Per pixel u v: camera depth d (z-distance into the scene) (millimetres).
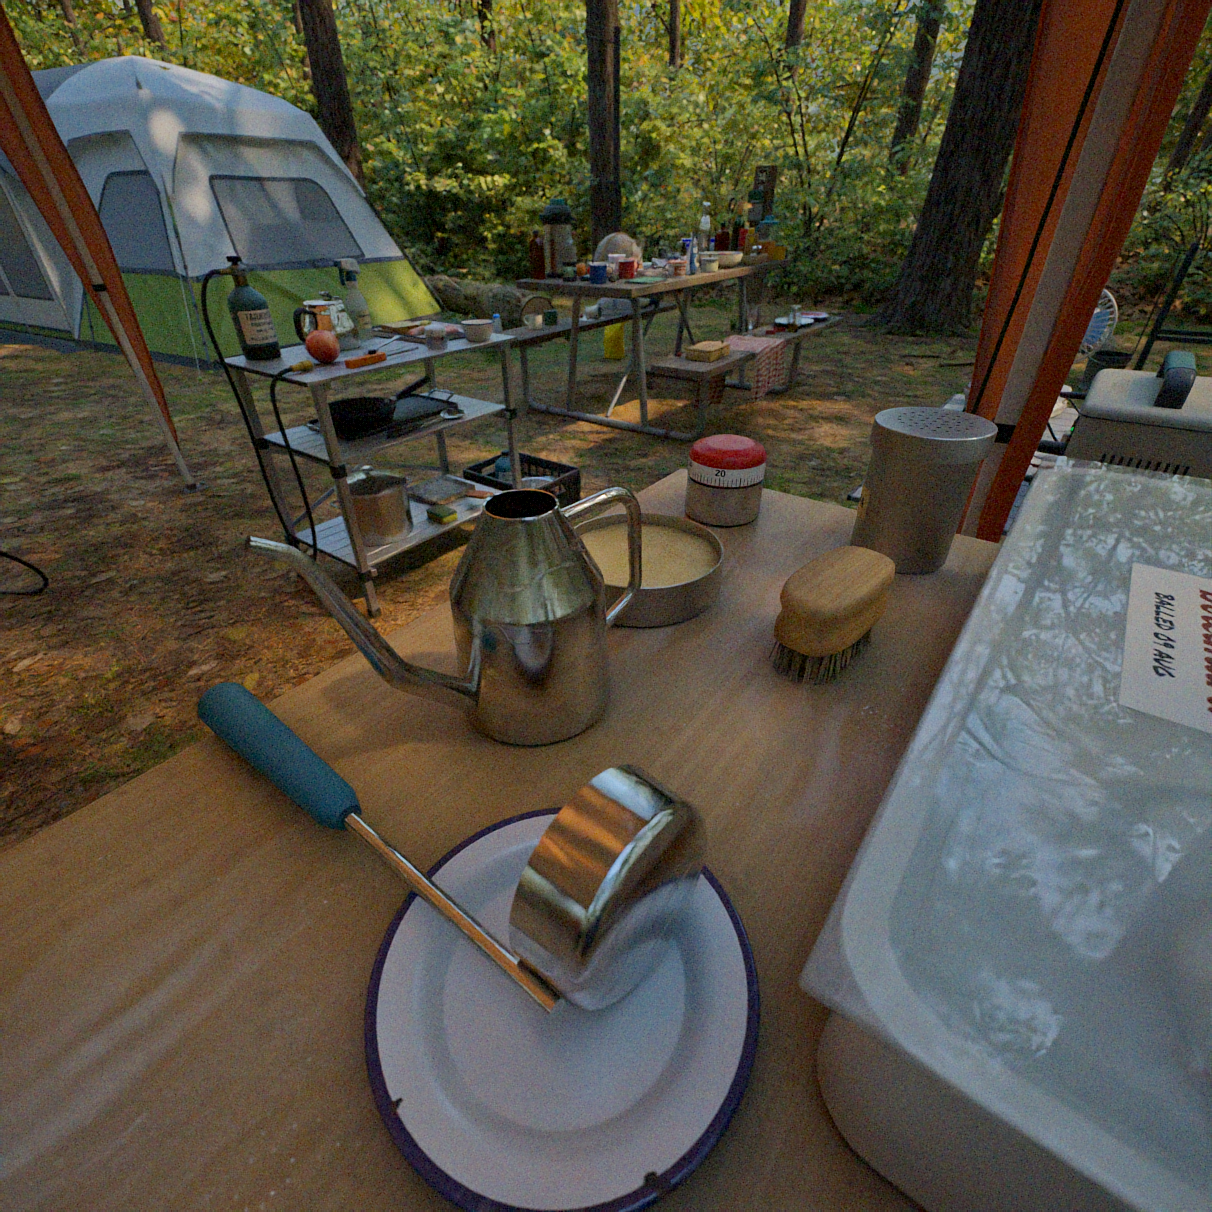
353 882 245
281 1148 177
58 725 1561
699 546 431
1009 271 793
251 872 249
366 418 1865
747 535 493
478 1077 188
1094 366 3986
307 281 5704
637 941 188
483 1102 182
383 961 206
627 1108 181
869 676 346
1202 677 219
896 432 396
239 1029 202
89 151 5188
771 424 3563
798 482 2824
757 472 485
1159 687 215
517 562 263
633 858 173
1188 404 911
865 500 439
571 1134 174
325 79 9377
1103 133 642
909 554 429
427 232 11238
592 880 170
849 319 6555
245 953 223
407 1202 167
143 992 212
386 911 235
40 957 223
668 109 9770
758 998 195
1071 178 705
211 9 33127
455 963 215
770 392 4133
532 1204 156
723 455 477
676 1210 165
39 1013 208
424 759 298
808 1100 184
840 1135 178
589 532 453
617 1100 182
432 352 1818
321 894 241
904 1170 159
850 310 7075
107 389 4399
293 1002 209
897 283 5891
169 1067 194
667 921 203
